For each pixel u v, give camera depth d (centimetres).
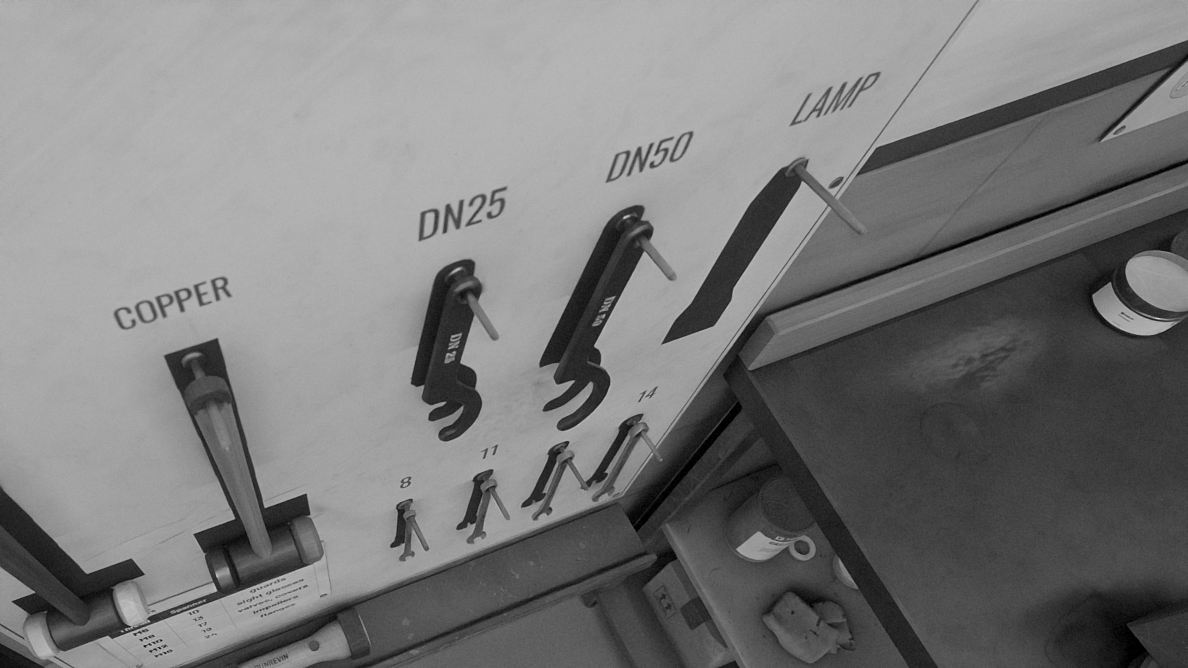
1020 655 75.2
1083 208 86.0
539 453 89.7
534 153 45.6
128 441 55.7
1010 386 86.0
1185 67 71.6
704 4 40.7
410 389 64.9
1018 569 78.3
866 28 47.2
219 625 99.3
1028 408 85.0
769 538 114.0
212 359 51.2
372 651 112.7
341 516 83.4
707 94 46.8
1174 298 86.5
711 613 120.0
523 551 118.7
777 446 85.6
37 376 46.1
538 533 120.1
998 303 90.0
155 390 51.7
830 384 85.6
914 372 86.4
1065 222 85.3
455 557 114.0
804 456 82.4
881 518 80.0
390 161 41.9
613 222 54.8
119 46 31.1
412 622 114.4
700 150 51.4
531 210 50.2
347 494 78.9
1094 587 77.8
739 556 122.0
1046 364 87.1
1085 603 77.2
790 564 121.8
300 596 101.5
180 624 93.3
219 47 32.7
